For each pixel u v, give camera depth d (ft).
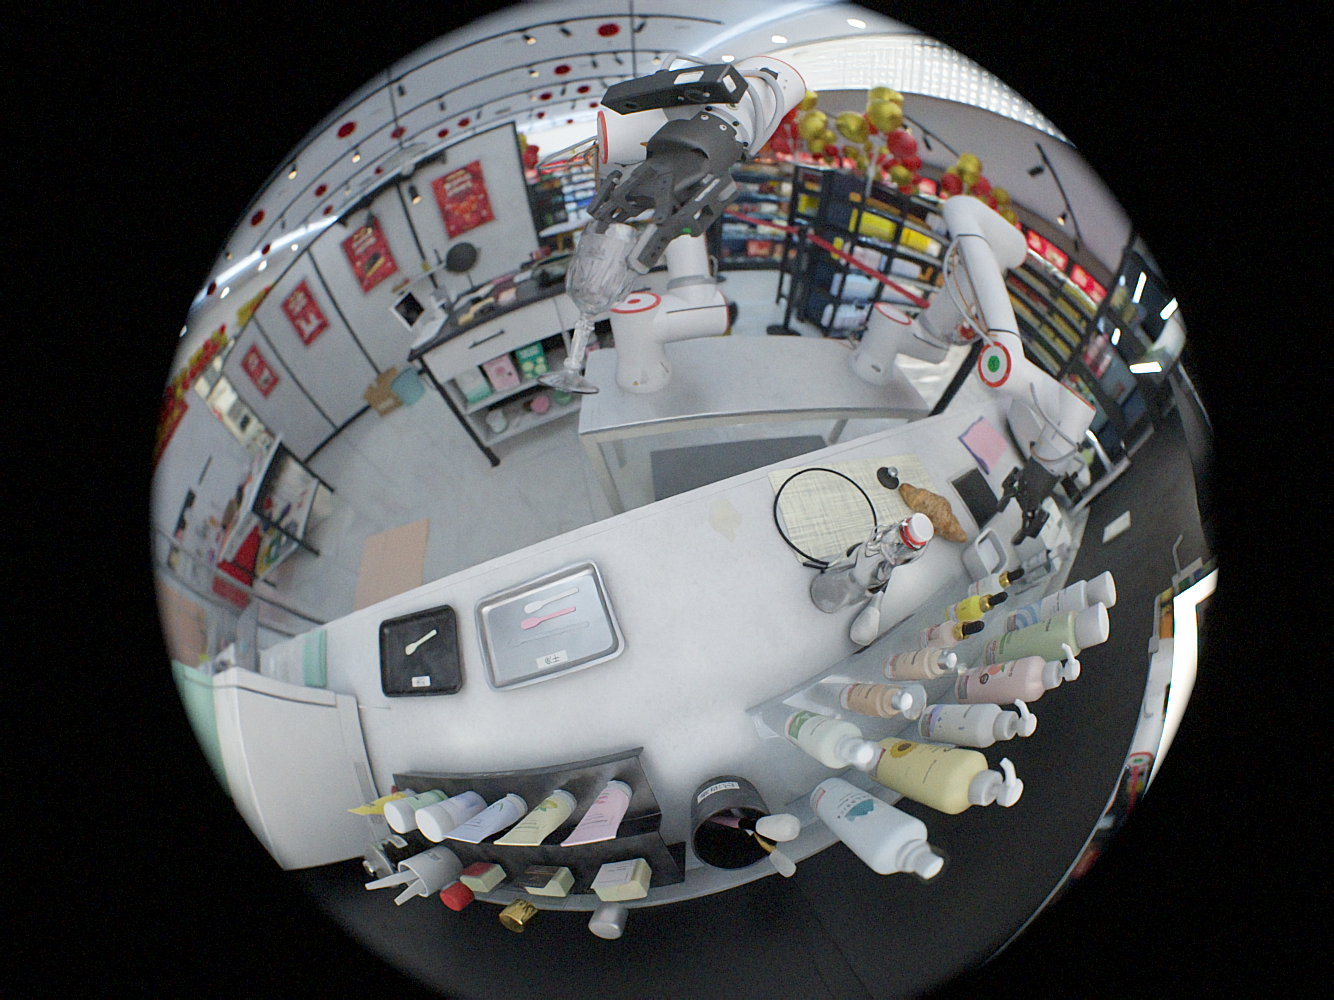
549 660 1.125
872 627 1.054
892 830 0.296
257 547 4.030
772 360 2.526
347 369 5.274
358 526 4.631
